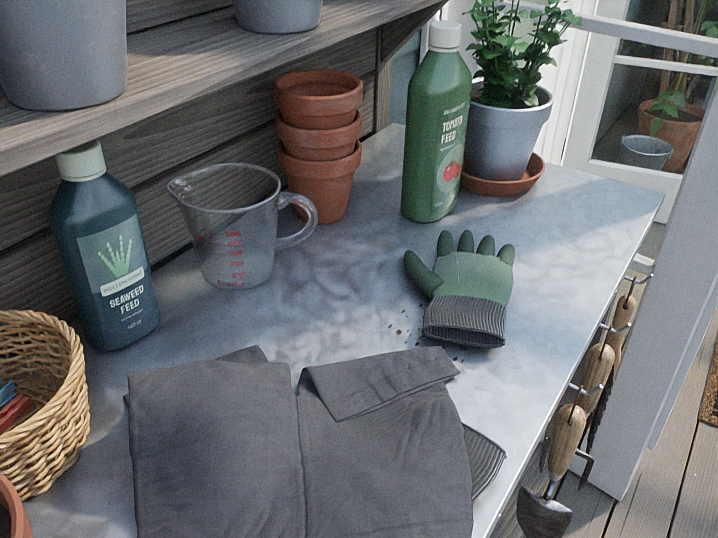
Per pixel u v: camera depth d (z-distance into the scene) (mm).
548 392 605
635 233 847
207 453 480
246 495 480
